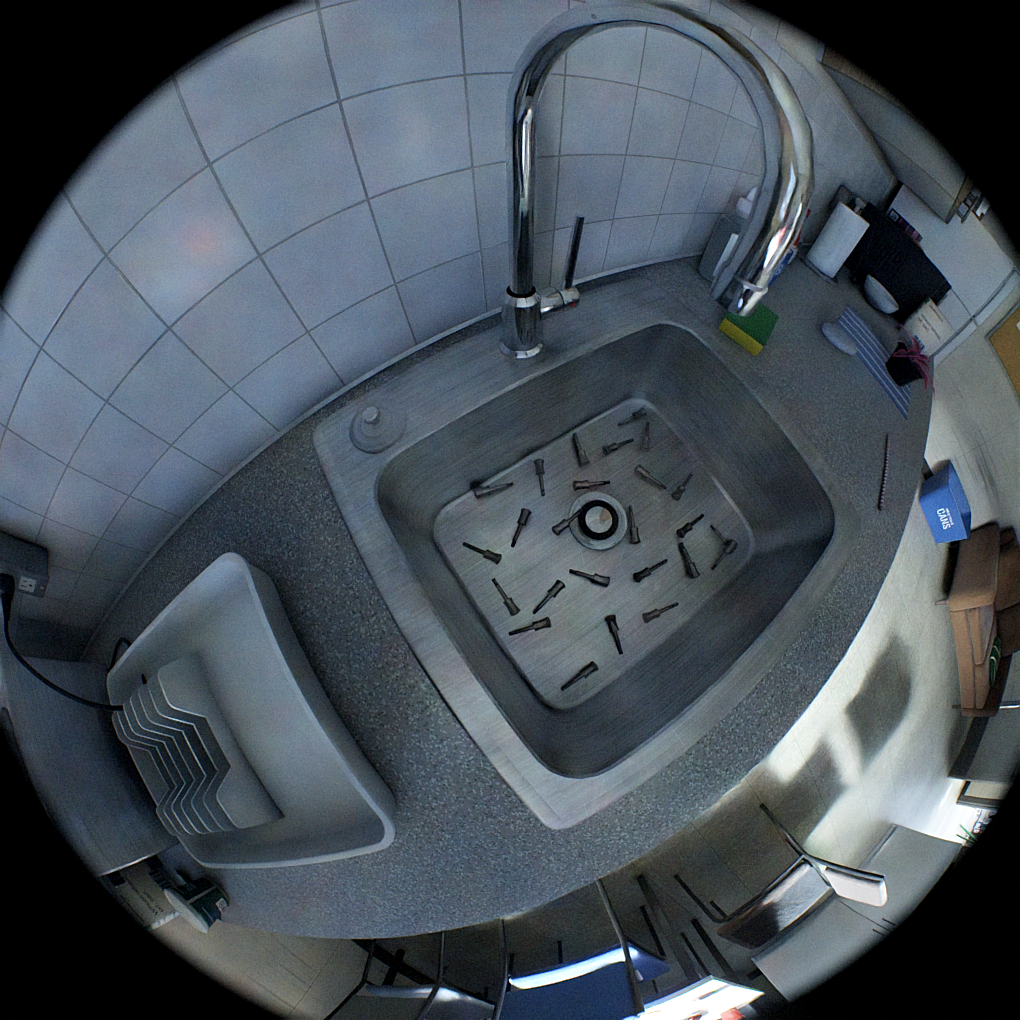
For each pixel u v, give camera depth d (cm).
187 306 14.2
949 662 88.5
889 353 42.8
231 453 29.7
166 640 23.4
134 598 26.7
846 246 37.4
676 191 29.5
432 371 35.3
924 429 36.4
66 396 8.0
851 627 26.3
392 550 29.3
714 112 15.5
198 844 13.7
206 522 30.3
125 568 25.1
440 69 8.2
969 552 85.9
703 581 45.2
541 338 35.9
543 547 46.9
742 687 25.1
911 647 99.2
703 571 45.6
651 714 28.0
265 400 28.1
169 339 14.9
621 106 15.3
